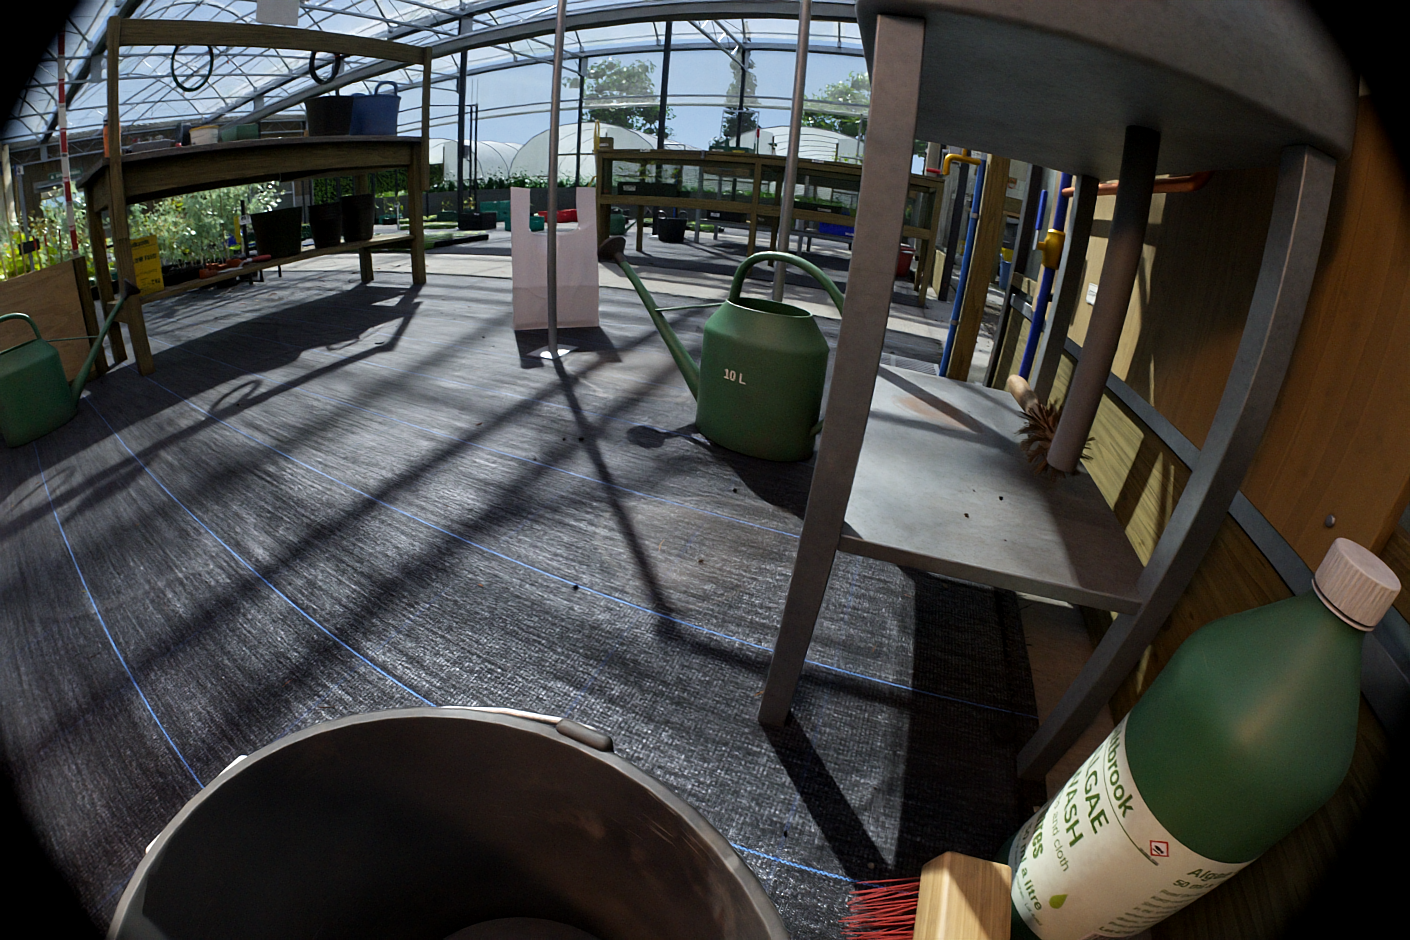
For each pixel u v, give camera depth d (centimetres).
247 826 17.0
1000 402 72.6
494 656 57.1
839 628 65.5
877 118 26.8
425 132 225.1
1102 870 22.4
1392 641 15.4
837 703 54.8
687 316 212.0
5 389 71.9
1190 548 29.5
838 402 35.5
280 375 132.9
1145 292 56.8
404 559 70.0
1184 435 44.8
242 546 66.2
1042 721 51.0
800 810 43.1
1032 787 43.3
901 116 26.3
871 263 30.9
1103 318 36.9
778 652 47.2
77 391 99.1
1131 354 60.2
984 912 23.2
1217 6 14.3
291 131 985.4
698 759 47.9
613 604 67.0
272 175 196.2
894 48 24.5
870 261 30.8
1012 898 29.6
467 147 611.6
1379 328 17.2
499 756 24.2
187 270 163.6
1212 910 20.7
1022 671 58.2
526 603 65.5
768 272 352.6
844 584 73.3
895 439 57.1
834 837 40.4
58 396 90.3
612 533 80.6
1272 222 20.6
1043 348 71.6
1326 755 12.5
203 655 47.0
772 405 100.1
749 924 16.6
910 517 43.0
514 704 51.5
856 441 36.2
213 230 264.8
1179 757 19.5
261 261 181.2
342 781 21.7
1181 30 16.1
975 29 22.7
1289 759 13.7
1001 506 45.5
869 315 32.3
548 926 31.2
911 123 26.3
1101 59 20.3
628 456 102.8
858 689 56.6
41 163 435.0
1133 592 34.2
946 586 72.9
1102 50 19.2
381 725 22.2
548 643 59.9
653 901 23.9
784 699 49.7
